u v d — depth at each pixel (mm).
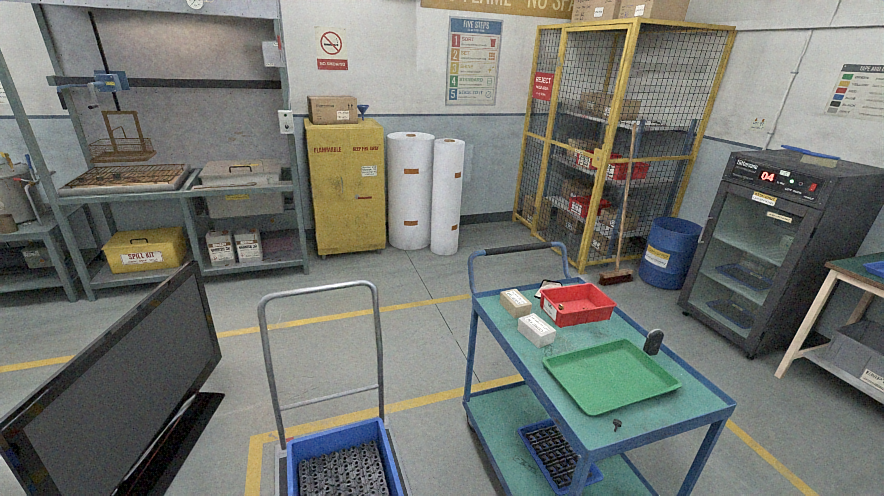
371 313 2881
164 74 2971
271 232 3700
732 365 2540
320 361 2420
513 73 3888
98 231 3313
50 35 2677
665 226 3491
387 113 3663
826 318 2643
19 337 2502
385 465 1507
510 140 4185
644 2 2911
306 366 2378
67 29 2698
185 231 3532
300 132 3492
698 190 3408
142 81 2817
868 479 1868
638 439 1091
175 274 1921
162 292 1787
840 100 2456
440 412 2114
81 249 3329
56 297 2900
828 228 2191
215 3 2385
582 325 1564
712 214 2669
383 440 1500
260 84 3056
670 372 1346
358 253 3719
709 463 1908
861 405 2280
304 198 3747
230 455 1844
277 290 3102
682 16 2915
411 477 1785
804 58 2610
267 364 1474
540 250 3937
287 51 3205
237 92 3169
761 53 2845
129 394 1618
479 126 4007
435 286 3250
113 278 2882
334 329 2701
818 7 2514
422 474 1800
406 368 2397
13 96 2272
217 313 2807
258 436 1939
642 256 3509
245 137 3323
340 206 3338
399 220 3702
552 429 1806
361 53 3383
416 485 1753
